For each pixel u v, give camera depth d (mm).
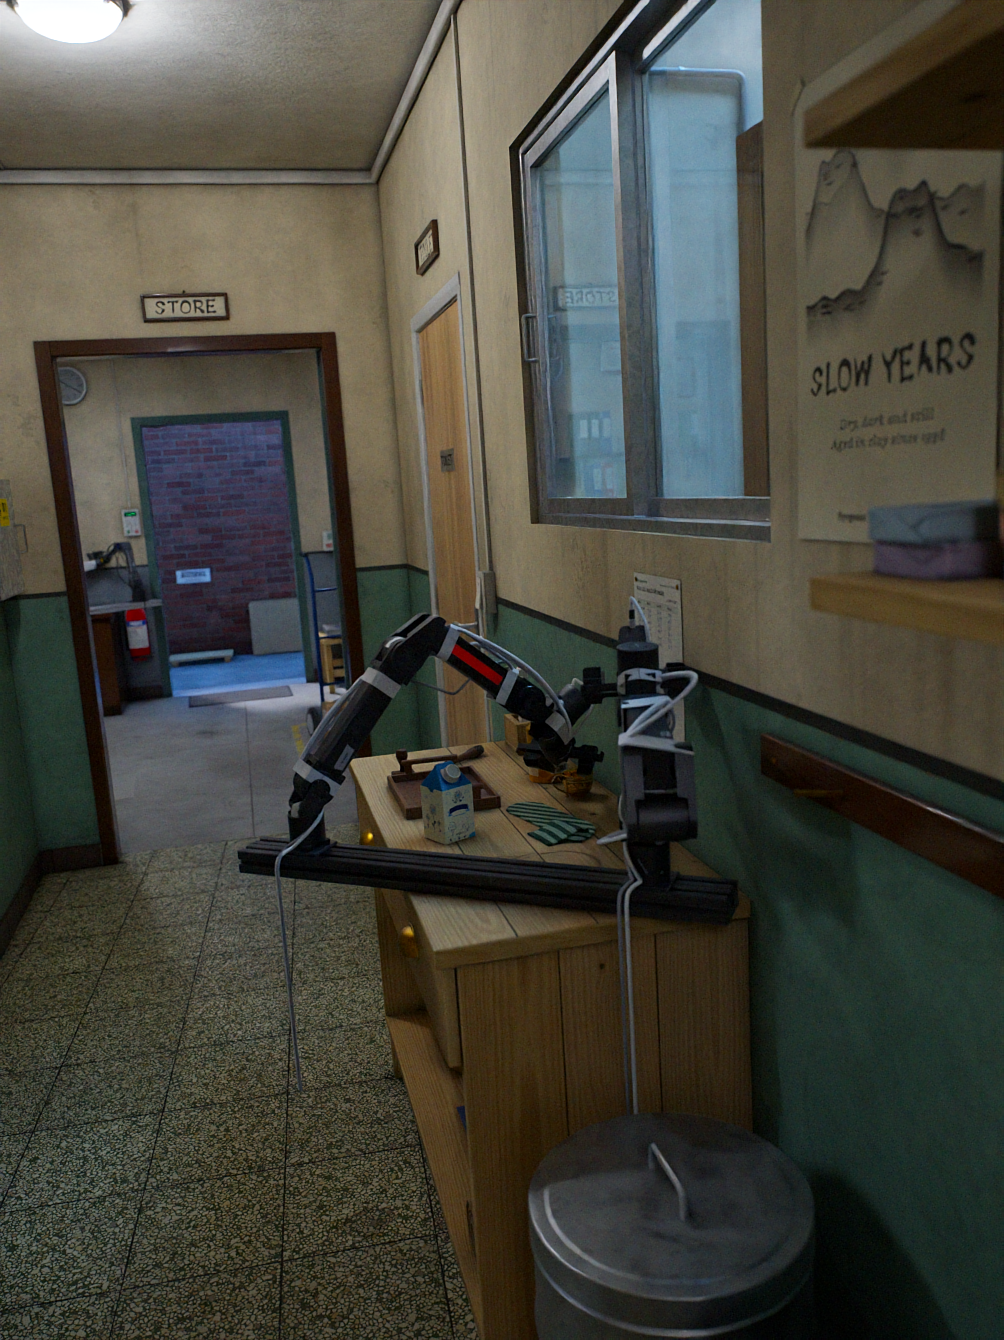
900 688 1176
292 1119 2534
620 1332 1174
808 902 1427
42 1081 2773
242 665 9492
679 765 1292
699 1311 1144
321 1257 2069
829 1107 1429
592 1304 1184
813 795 1270
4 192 3950
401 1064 2443
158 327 4150
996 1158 1095
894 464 1141
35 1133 2542
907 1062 1236
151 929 3722
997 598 684
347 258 4279
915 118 769
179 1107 2614
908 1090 1240
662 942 1584
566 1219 1275
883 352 1140
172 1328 1913
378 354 4366
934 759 1128
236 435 9792
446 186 3078
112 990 3271
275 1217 2192
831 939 1378
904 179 1076
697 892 1534
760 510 1581
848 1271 1424
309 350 4355
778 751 1430
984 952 1081
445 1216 1926
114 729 7111
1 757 3880
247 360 7942
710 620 1638
